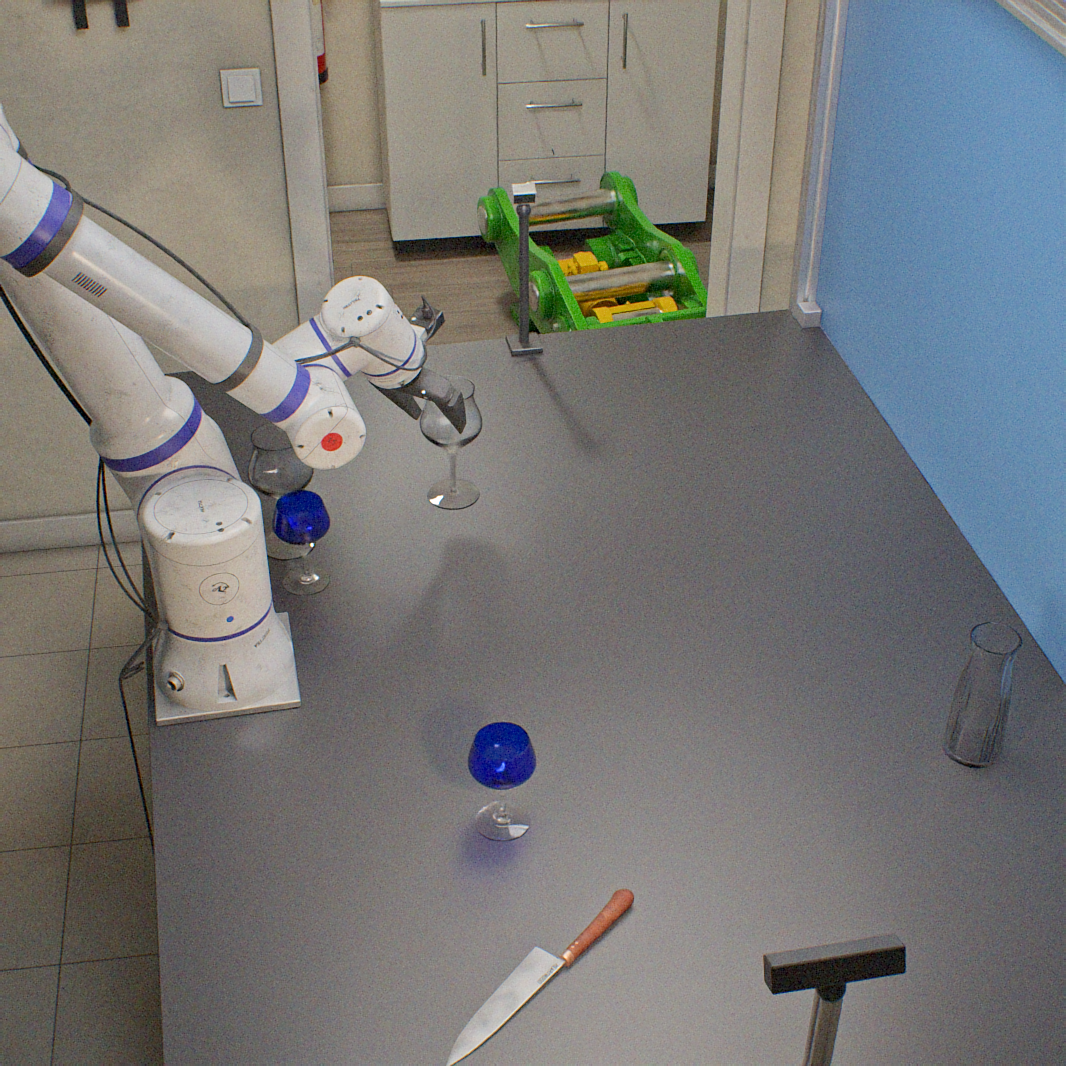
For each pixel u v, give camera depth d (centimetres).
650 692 239.9
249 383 218.0
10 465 393.9
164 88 344.8
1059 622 240.9
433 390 250.4
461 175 511.6
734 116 370.7
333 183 551.1
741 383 306.9
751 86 362.4
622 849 215.9
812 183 308.8
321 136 356.4
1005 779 226.1
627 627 251.4
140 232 208.9
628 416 297.8
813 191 309.9
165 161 354.5
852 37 289.3
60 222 196.0
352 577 260.7
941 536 269.9
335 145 543.2
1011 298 243.1
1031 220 234.0
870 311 297.6
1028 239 235.6
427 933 204.8
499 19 483.7
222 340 213.7
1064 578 237.8
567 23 483.2
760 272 391.1
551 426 295.1
